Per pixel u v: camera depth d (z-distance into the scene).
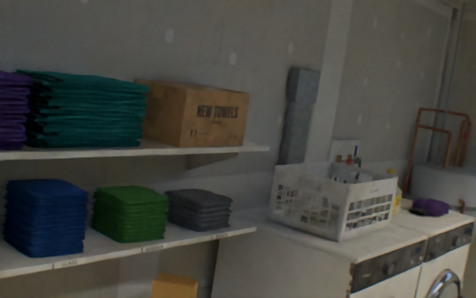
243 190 2.944
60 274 2.202
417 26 4.076
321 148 3.416
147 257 2.532
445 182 4.030
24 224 1.803
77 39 2.067
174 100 2.133
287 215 2.807
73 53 2.066
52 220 1.820
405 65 4.042
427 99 4.434
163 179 2.518
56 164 2.101
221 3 2.576
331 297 2.418
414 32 4.057
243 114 2.372
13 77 1.600
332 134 3.480
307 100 3.101
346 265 2.377
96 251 1.950
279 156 3.120
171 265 2.656
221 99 2.250
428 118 4.516
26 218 1.793
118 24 2.188
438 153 4.294
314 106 3.279
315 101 3.160
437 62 4.453
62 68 2.044
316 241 2.491
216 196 2.452
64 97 1.757
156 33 2.334
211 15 2.544
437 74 4.495
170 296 2.259
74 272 2.250
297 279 2.516
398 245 2.625
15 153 1.625
